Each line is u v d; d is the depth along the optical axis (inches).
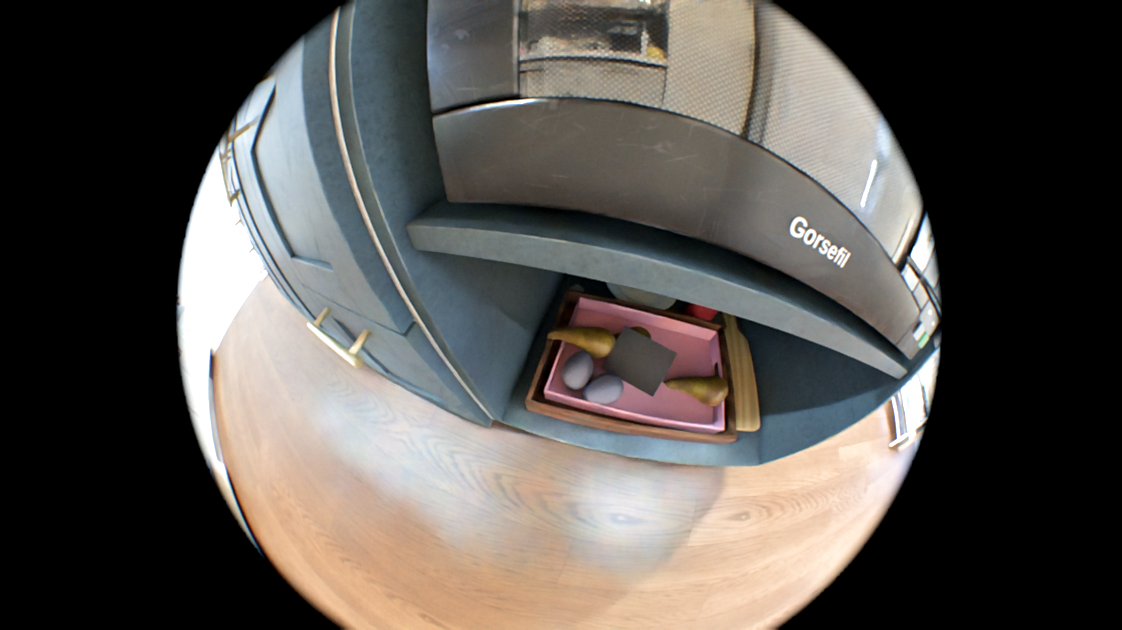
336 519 9.64
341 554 6.67
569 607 8.31
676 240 4.27
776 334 15.64
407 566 9.06
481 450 18.34
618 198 3.17
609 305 21.43
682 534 12.55
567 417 15.40
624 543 12.76
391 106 2.68
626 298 23.58
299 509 7.66
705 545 11.18
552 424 15.96
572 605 8.47
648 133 2.29
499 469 17.32
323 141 2.02
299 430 14.84
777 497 12.24
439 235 4.67
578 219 4.60
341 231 3.53
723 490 14.72
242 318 25.48
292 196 3.31
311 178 2.39
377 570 7.37
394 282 5.89
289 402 16.73
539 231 4.23
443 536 12.33
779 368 14.18
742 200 2.44
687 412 15.87
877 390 3.24
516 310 14.35
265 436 11.31
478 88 2.19
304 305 15.24
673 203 2.94
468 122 2.67
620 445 14.87
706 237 3.12
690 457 13.80
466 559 11.14
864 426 12.01
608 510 15.00
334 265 4.79
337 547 7.09
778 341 15.15
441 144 3.02
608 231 4.31
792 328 3.52
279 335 23.97
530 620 7.03
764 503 12.36
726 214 2.71
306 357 22.17
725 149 2.03
